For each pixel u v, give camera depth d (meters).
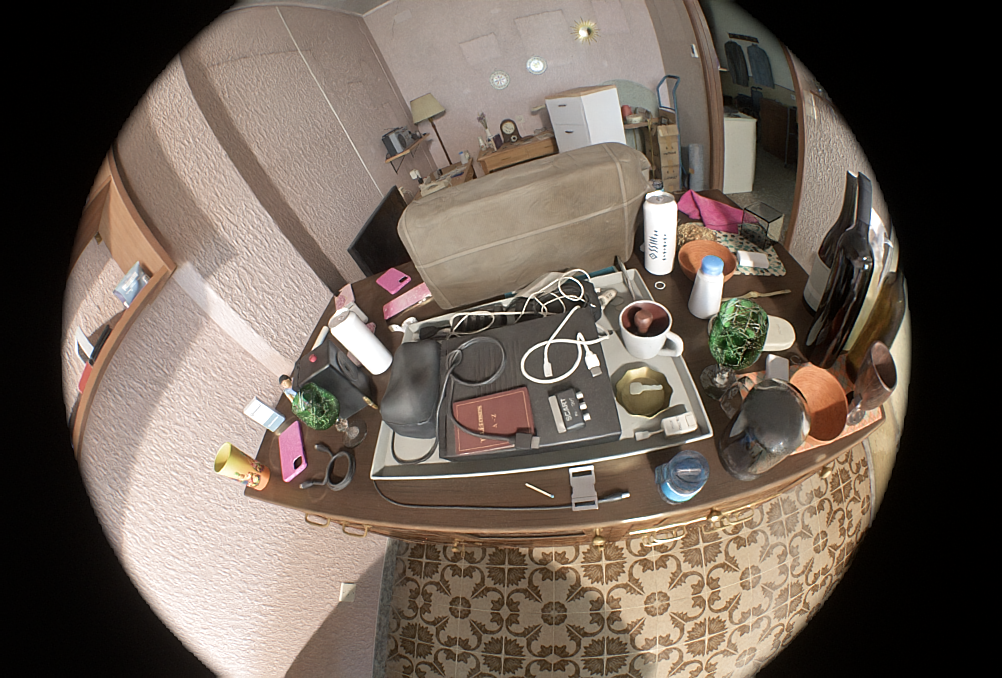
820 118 0.494
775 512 0.741
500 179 0.511
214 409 0.647
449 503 0.419
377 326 0.802
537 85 2.189
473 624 0.918
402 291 0.876
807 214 0.996
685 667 0.507
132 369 0.412
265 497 0.542
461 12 1.633
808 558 0.517
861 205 0.130
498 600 0.965
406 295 0.832
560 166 0.474
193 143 0.483
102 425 0.284
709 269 0.393
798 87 0.503
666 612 0.713
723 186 1.979
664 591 0.772
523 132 2.573
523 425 0.374
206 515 0.521
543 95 2.261
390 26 1.702
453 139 2.658
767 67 1.450
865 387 0.180
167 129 0.368
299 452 0.582
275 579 0.640
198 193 0.540
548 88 2.202
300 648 0.567
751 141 1.624
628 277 0.539
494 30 1.780
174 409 0.522
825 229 0.875
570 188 0.460
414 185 2.269
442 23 1.721
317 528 0.882
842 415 0.215
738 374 0.372
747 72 1.954
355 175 1.499
